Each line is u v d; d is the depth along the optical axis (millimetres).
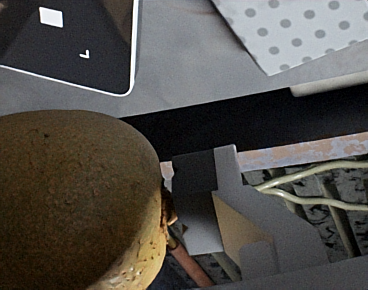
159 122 399
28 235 82
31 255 82
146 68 289
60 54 270
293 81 270
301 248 71
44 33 263
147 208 93
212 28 261
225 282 758
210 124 369
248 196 88
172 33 269
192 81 286
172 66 283
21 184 85
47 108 333
